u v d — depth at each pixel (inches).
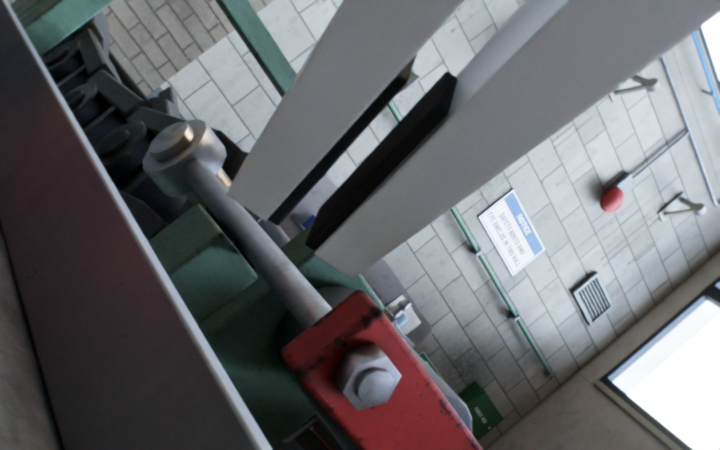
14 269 17.21
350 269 5.46
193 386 12.13
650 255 281.14
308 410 32.98
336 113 4.77
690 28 4.01
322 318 21.07
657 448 255.74
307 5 203.69
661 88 256.24
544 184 252.22
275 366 31.61
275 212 5.34
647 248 279.35
